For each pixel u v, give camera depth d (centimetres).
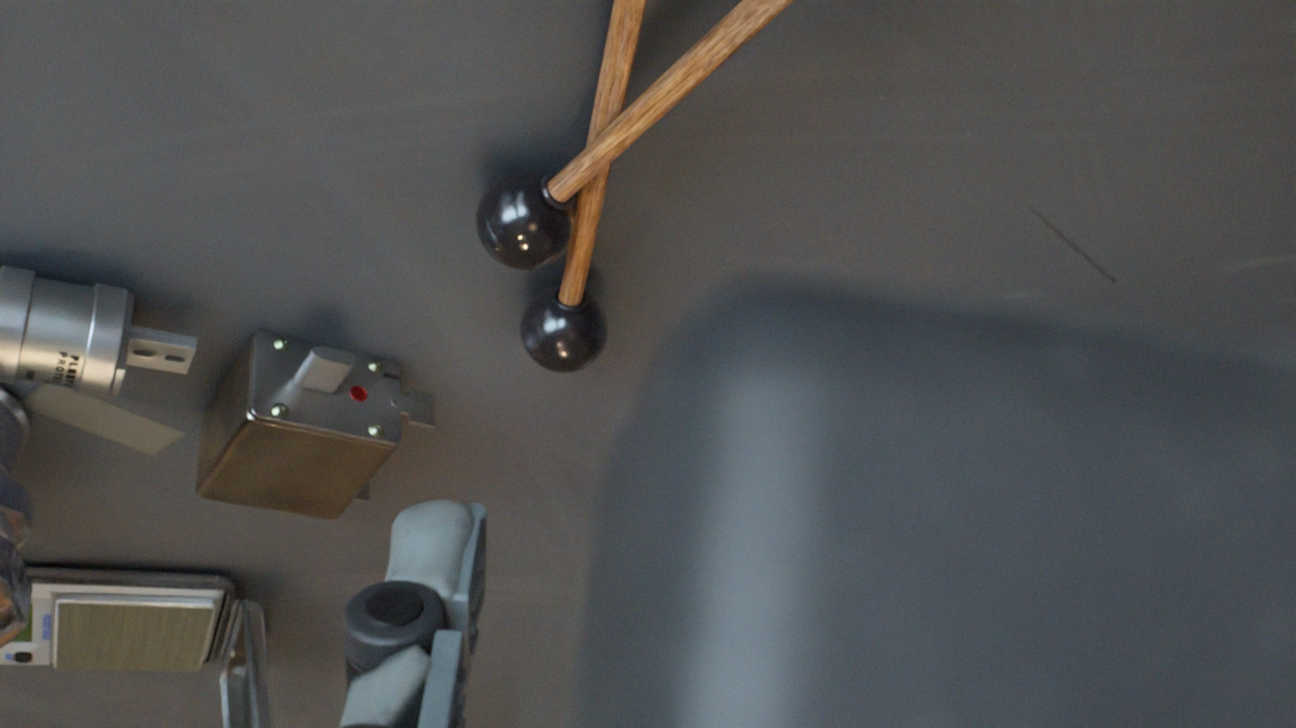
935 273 37.8
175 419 39.3
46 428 38.9
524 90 29.8
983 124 32.7
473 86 29.5
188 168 30.5
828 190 34.1
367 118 29.9
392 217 32.8
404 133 30.4
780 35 29.3
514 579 51.9
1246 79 32.5
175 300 34.6
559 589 53.3
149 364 34.0
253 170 30.8
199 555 46.8
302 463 36.7
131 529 44.6
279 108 29.3
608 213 33.7
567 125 30.9
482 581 18.5
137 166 30.3
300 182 31.4
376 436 36.3
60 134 29.2
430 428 41.5
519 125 30.7
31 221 31.4
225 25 27.2
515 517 47.4
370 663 16.0
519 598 53.5
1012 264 37.9
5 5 26.2
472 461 43.6
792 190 33.9
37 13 26.4
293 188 31.5
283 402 35.2
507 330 37.6
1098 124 33.2
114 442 39.9
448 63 28.8
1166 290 40.1
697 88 30.4
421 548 17.6
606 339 35.7
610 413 42.1
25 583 35.7
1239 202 36.8
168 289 34.1
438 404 40.4
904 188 34.4
